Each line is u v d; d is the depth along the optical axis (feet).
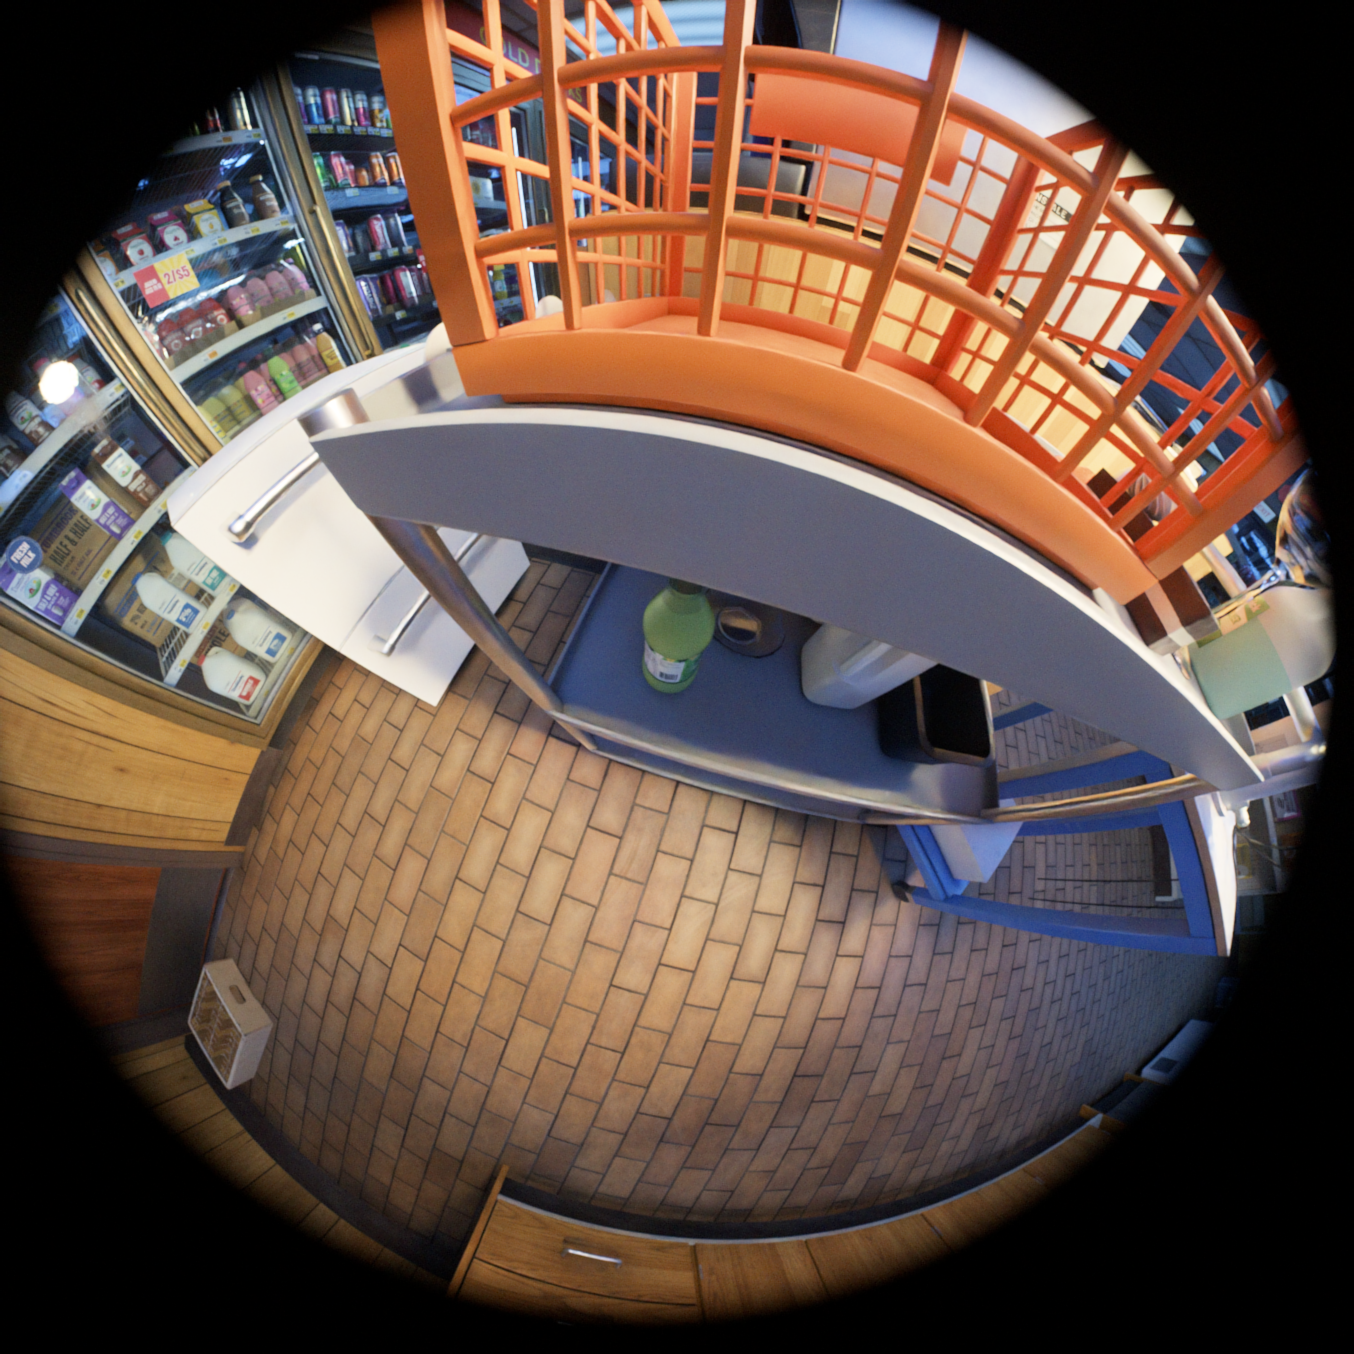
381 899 1.869
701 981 1.747
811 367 0.204
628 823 2.445
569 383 0.281
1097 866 1.478
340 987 1.283
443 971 1.627
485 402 0.361
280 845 1.879
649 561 0.247
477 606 0.591
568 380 0.278
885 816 1.721
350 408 0.219
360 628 1.634
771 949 1.866
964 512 0.265
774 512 0.170
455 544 2.270
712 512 0.186
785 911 2.033
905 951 1.680
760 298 0.799
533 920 1.980
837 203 0.420
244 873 1.570
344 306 1.468
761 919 2.011
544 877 2.178
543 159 1.805
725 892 2.147
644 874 2.230
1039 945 1.261
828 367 0.198
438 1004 1.444
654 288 0.632
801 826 2.409
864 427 0.230
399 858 2.101
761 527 0.183
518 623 3.412
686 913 2.062
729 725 1.275
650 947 1.910
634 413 0.316
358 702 2.839
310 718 2.676
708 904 2.098
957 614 0.170
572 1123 0.928
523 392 0.300
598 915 2.040
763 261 0.669
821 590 0.209
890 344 0.750
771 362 0.213
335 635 1.456
